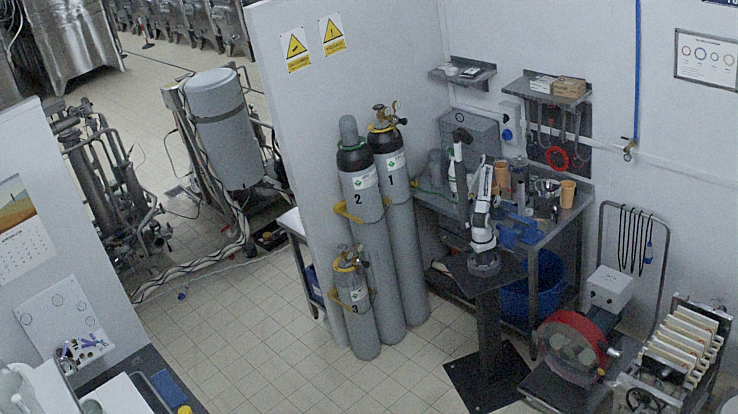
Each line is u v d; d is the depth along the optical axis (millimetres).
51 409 1492
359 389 3555
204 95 4649
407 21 3401
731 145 2476
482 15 3306
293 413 3481
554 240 3696
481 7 3283
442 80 3739
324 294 3640
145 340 2871
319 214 3391
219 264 4949
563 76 2995
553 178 3422
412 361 3669
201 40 10730
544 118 3293
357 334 3606
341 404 3479
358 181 3182
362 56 3261
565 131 3165
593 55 2867
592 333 2787
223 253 5007
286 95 3013
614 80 2838
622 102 2860
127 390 2028
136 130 8035
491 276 2929
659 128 2755
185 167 6690
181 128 5032
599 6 2706
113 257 4780
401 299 3825
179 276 4903
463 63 3585
